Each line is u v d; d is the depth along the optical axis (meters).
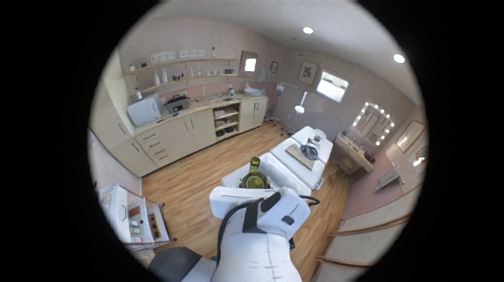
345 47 0.623
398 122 0.554
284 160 1.051
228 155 1.715
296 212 0.091
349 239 0.416
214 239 0.680
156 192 0.827
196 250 0.502
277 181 0.756
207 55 1.006
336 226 0.848
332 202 1.200
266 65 1.857
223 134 1.904
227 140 1.997
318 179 0.910
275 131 2.535
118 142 0.388
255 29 0.999
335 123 1.742
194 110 1.119
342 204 1.147
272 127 2.656
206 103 1.276
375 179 0.789
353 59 0.780
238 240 0.060
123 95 0.360
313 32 0.669
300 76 1.915
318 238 0.752
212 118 1.398
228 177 0.796
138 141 0.635
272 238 0.063
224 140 1.972
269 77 2.023
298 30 0.758
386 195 0.418
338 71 1.212
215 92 1.570
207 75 1.152
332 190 1.393
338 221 0.909
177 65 0.807
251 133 2.304
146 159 0.810
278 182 0.750
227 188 0.204
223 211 0.141
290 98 2.432
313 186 0.835
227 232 0.075
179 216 0.746
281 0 0.266
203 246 0.571
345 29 0.315
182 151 1.293
